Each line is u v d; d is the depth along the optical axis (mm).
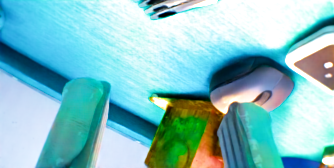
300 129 339
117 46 327
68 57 428
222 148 90
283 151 445
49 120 1510
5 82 1443
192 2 199
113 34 303
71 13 295
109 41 323
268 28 200
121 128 559
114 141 1641
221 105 271
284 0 170
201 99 375
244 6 190
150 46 296
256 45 225
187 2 202
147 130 582
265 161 72
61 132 68
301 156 436
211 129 366
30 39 422
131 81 415
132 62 352
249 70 235
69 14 299
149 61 330
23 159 1408
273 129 374
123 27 282
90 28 311
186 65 304
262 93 238
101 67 411
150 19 251
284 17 183
